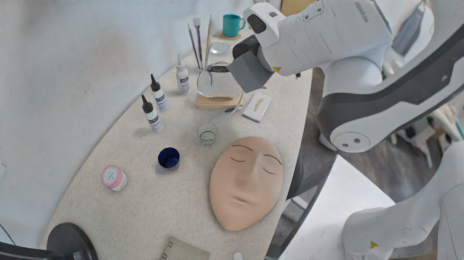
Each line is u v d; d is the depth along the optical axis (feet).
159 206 0.937
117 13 0.841
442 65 0.173
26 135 0.491
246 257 0.805
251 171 0.833
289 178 1.113
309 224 1.199
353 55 0.542
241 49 0.848
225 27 2.078
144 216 0.885
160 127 1.230
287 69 0.745
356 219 1.094
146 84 1.527
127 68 1.206
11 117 0.358
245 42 0.824
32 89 0.473
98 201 0.878
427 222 0.436
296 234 1.152
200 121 1.336
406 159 4.158
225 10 2.295
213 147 1.212
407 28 3.603
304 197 3.426
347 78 0.543
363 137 0.490
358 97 0.463
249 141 1.077
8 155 0.353
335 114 0.534
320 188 1.458
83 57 0.766
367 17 0.358
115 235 0.776
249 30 2.477
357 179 1.449
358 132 0.490
